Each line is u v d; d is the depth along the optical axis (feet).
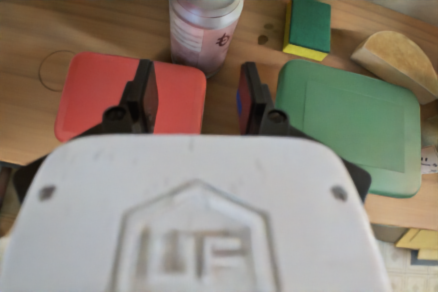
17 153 0.869
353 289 0.175
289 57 1.097
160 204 0.209
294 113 0.722
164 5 1.063
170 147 0.252
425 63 1.098
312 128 0.718
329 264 0.185
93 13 1.012
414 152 0.757
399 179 0.731
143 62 0.431
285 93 0.730
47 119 0.907
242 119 0.449
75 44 0.976
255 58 1.072
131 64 0.766
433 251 2.501
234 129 0.998
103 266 0.174
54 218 0.198
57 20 0.985
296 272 0.179
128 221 0.197
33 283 0.165
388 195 0.727
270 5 1.138
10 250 0.183
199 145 0.256
